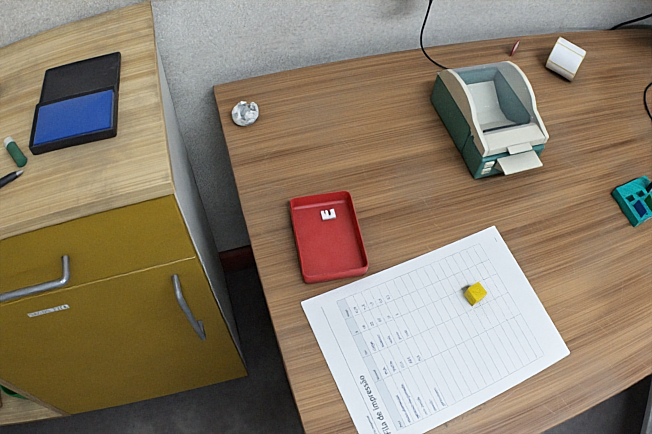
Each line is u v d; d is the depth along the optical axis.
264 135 0.780
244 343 1.358
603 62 0.933
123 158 0.526
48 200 0.495
